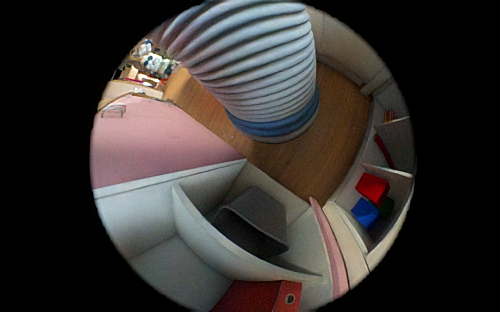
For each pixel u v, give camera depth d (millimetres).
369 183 191
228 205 255
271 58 88
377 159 202
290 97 202
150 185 92
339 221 212
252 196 378
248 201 330
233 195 568
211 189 329
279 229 257
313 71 141
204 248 138
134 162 74
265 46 65
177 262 115
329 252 113
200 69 105
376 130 185
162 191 121
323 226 231
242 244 309
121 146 54
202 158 249
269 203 395
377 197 110
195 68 106
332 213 285
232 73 118
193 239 153
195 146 283
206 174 245
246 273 101
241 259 93
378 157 197
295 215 433
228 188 526
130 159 68
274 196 471
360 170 273
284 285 53
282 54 80
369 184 189
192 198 239
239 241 318
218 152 354
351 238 102
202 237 124
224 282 127
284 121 312
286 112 267
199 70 107
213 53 69
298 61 95
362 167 266
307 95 226
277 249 233
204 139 389
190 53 59
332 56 185
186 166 178
